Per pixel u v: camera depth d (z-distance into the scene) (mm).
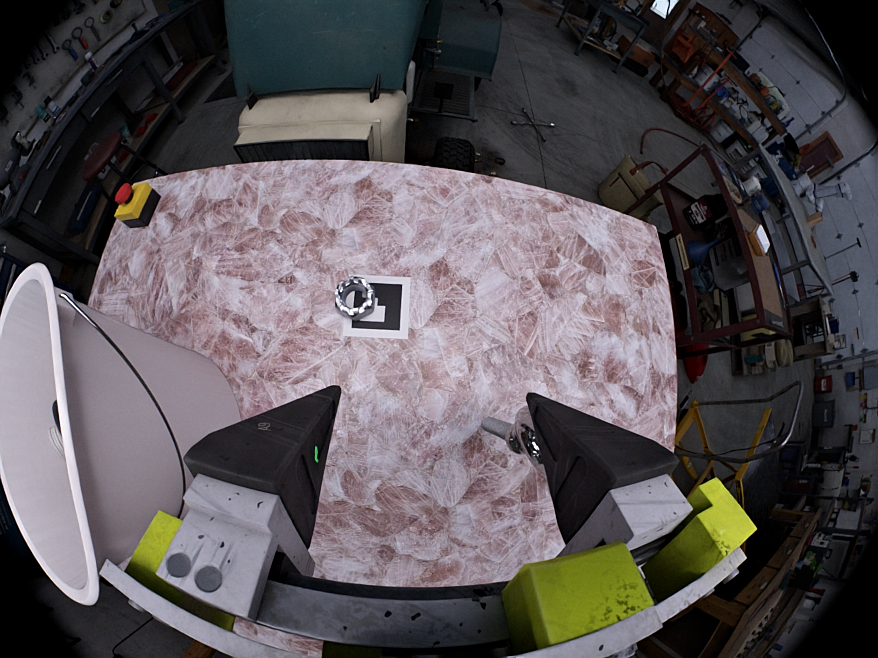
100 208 882
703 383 1345
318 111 480
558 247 406
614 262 416
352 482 306
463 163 959
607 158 1635
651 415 367
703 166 1976
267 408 312
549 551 306
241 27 286
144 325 305
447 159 956
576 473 69
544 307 381
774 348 1201
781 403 1478
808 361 1790
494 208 407
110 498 77
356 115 492
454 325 361
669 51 3429
